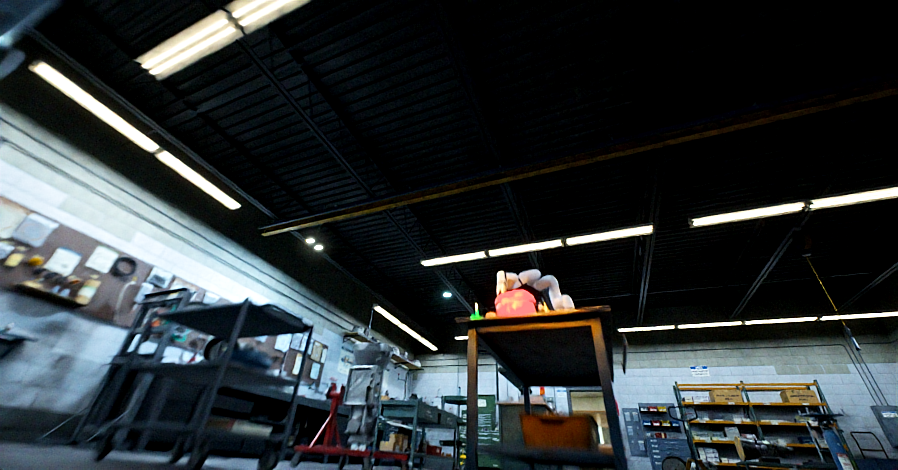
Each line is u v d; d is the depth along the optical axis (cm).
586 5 354.3
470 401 191.1
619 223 653.5
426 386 1103.3
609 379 170.3
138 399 371.9
